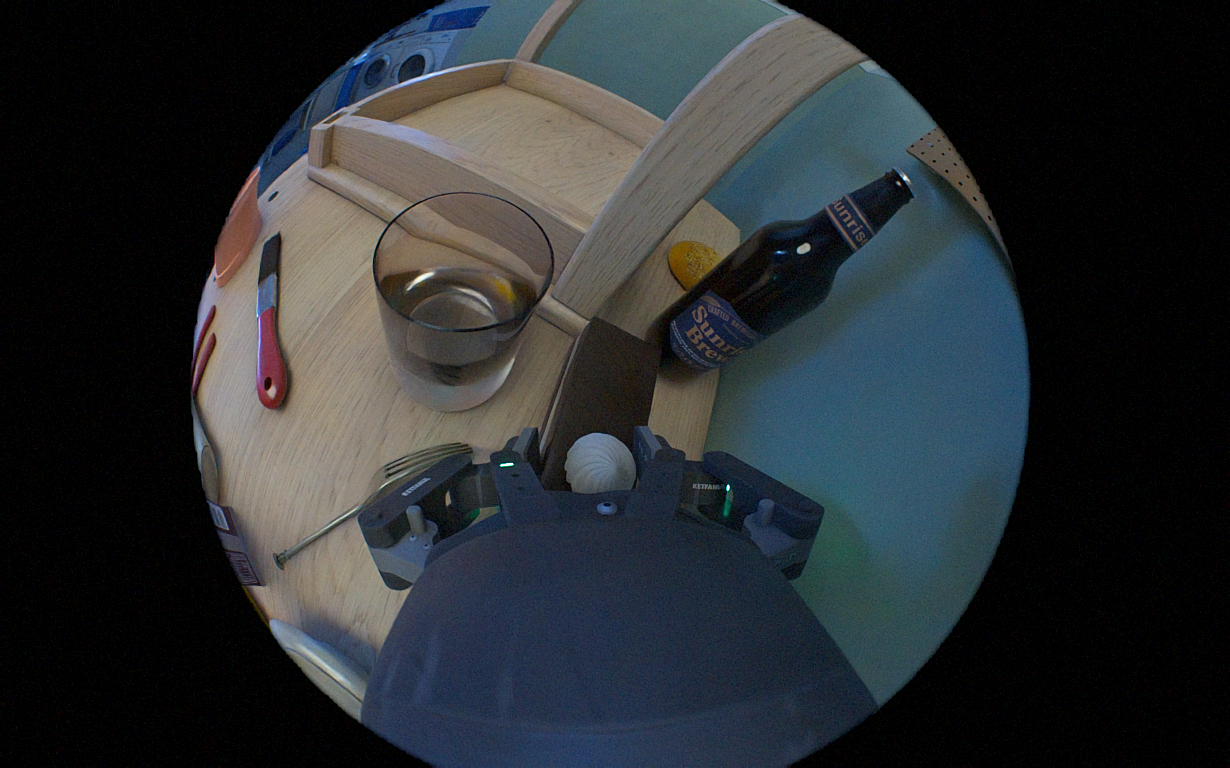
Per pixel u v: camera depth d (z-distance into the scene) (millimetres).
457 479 105
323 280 156
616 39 439
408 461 149
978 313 69
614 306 269
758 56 56
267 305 114
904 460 102
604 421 180
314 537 103
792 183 376
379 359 167
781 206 376
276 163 578
